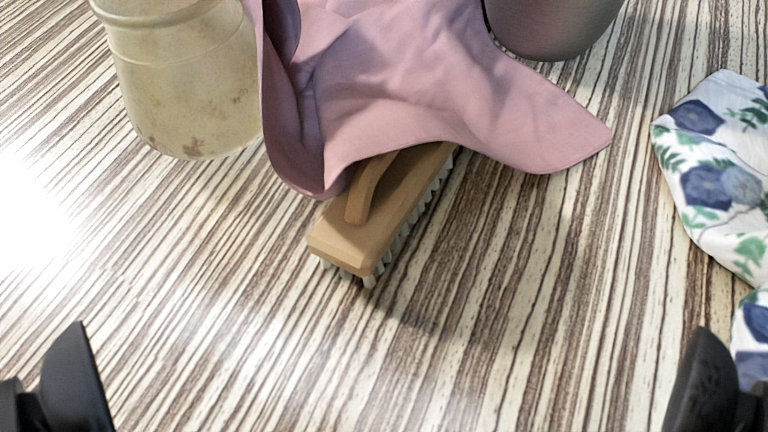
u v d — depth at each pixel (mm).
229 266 256
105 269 258
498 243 257
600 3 289
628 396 211
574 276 245
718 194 247
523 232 261
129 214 278
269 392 218
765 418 118
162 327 238
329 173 212
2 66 361
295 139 282
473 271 249
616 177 279
